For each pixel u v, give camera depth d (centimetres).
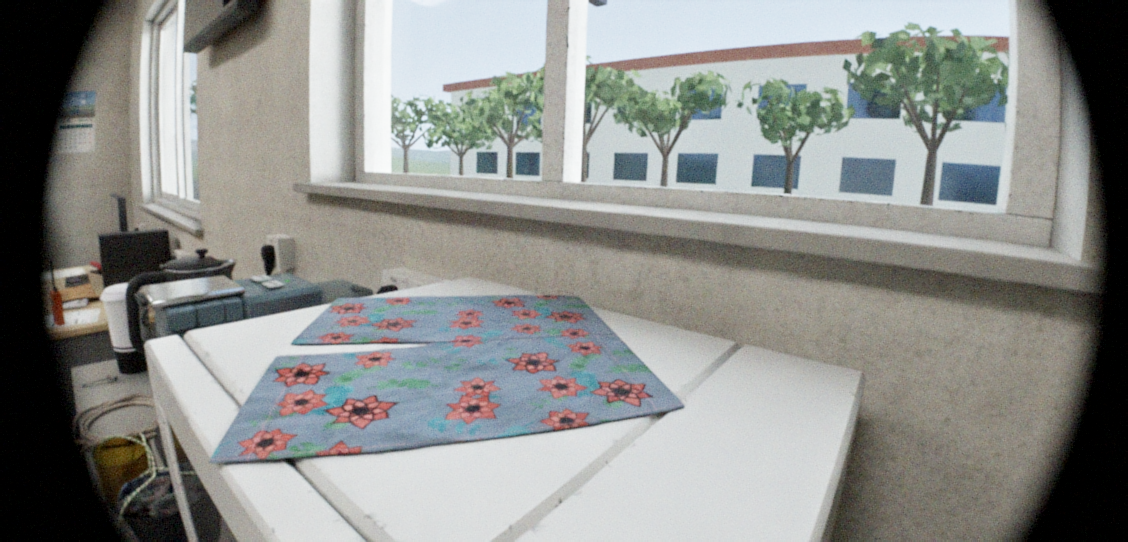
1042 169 36.3
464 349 35.6
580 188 68.1
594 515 18.8
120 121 281.6
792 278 41.9
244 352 32.7
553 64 68.9
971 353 33.7
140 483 43.0
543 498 19.7
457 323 41.5
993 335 32.6
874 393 38.5
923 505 36.5
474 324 41.4
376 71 102.6
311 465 20.8
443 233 72.0
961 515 34.5
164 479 43.2
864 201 46.5
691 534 17.8
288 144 104.6
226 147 135.3
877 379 38.3
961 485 34.5
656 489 20.6
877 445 38.6
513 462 22.2
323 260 98.6
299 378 29.0
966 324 33.8
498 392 28.9
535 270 61.1
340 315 42.1
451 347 35.9
